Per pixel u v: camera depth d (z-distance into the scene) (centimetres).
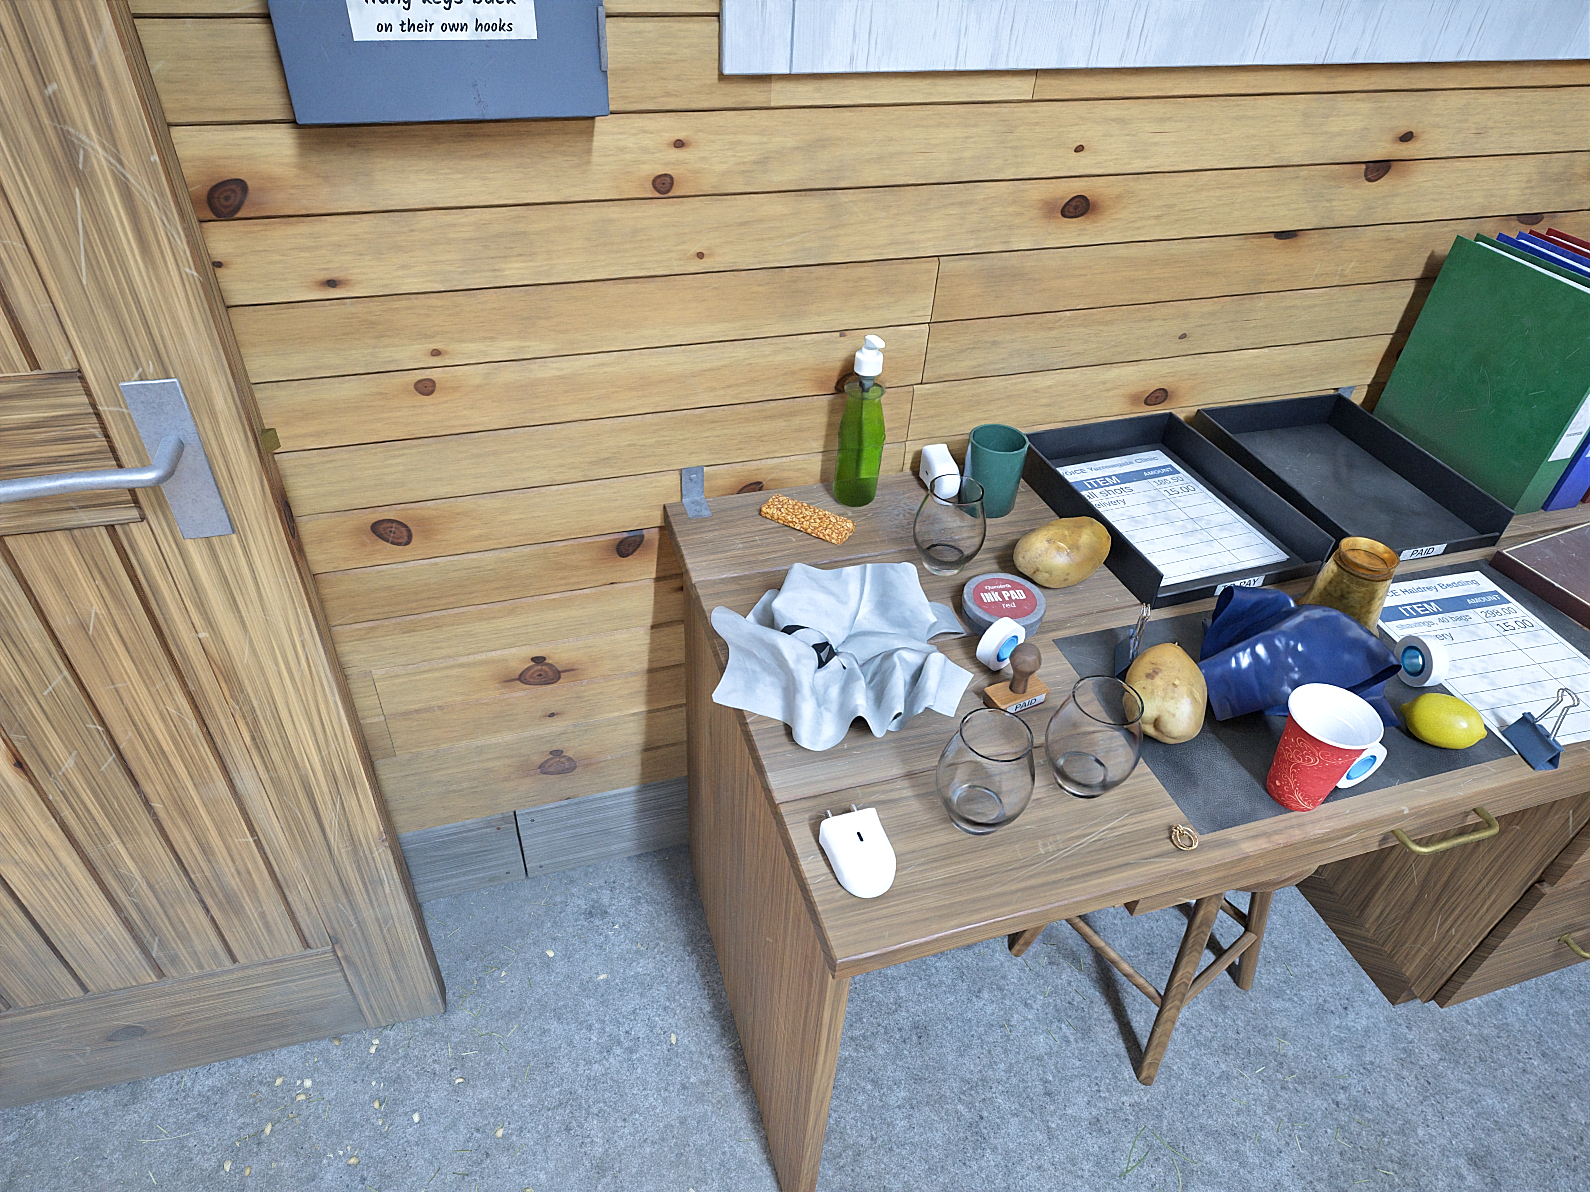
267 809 116.9
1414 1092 150.1
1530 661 113.6
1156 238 128.2
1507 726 105.2
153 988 130.1
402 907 133.2
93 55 68.2
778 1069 123.8
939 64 104.5
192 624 98.1
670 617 143.4
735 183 107.6
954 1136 142.0
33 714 100.4
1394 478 142.8
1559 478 135.4
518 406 116.1
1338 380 154.4
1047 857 89.4
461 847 160.4
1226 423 148.9
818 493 133.6
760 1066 136.7
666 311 114.3
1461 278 138.9
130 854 115.6
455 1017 152.0
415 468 117.0
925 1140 141.4
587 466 123.8
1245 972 158.8
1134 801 94.9
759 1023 132.1
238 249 97.1
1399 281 146.1
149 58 85.8
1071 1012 157.4
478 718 144.3
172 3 84.0
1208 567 123.5
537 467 121.8
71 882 115.8
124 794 109.9
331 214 98.1
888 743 99.2
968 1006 157.3
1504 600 122.2
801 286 117.5
